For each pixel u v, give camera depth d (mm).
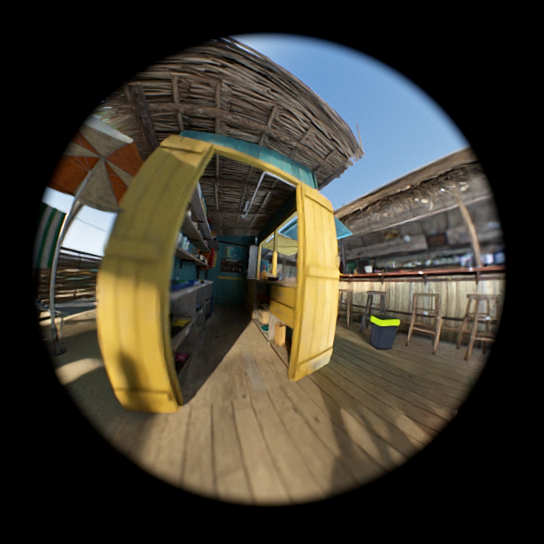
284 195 1653
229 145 554
